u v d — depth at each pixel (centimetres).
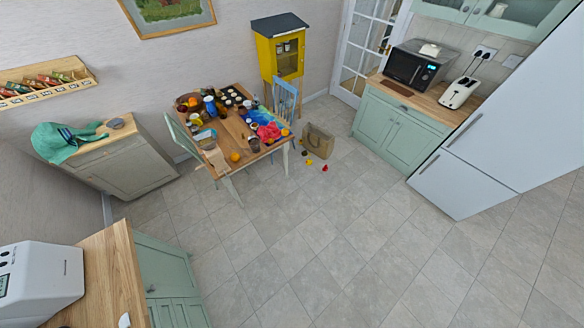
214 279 156.3
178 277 124.1
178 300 108.2
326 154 224.1
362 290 152.0
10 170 124.5
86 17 119.7
